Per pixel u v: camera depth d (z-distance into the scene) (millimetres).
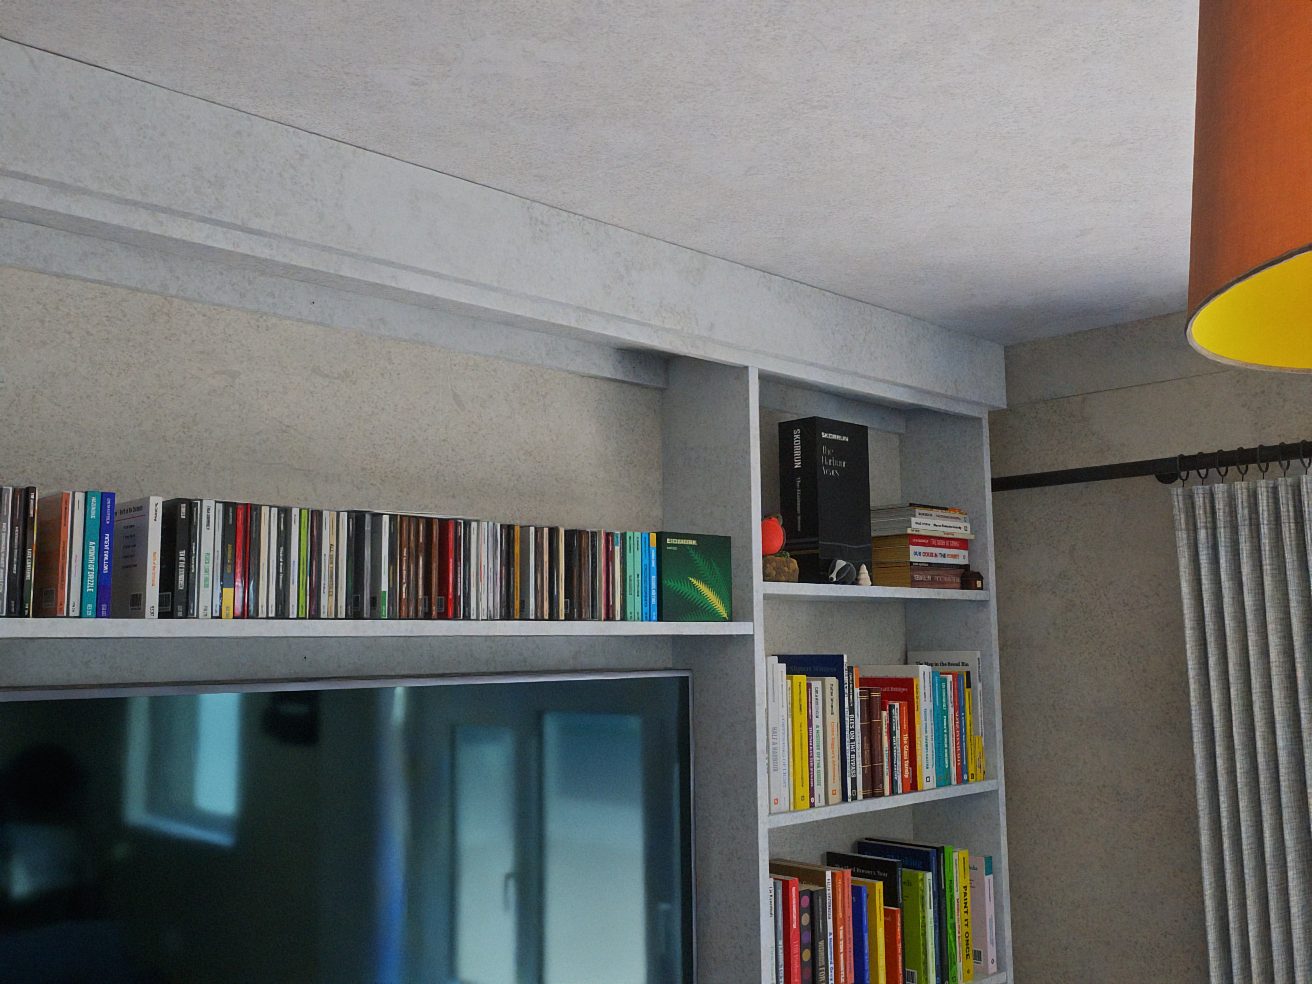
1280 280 831
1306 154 606
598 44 1184
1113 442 2351
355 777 1451
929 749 2157
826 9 1123
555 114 1339
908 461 2478
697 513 1951
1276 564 2005
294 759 1399
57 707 1228
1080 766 2349
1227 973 2048
